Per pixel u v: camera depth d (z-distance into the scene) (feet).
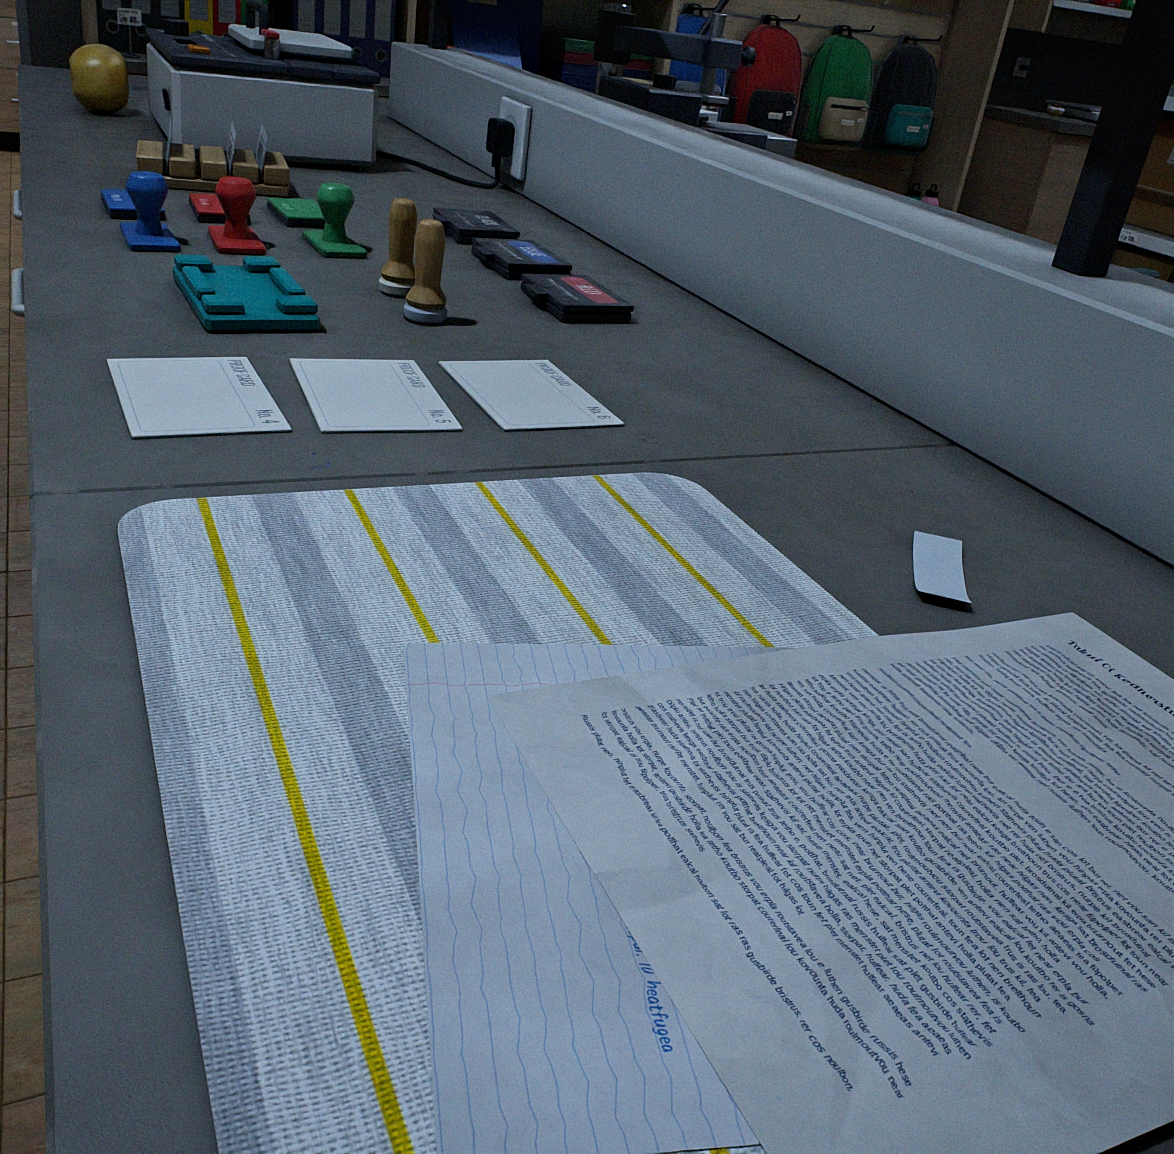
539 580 1.582
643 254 3.536
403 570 1.557
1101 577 1.866
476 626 1.448
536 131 4.220
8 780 5.299
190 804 1.088
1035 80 15.723
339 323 2.583
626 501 1.870
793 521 1.908
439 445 2.006
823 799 1.216
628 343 2.753
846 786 1.243
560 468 1.984
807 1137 0.849
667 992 0.954
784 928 1.038
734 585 1.647
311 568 1.529
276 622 1.396
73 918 0.959
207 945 0.941
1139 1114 0.908
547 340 2.685
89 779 1.115
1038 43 15.457
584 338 2.742
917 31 14.450
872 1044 0.934
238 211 3.038
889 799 1.232
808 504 1.983
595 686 1.353
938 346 2.392
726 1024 0.933
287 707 1.244
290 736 1.200
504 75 4.815
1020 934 1.073
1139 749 1.404
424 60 5.346
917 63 14.221
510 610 1.496
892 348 2.522
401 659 1.358
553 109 4.068
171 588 1.437
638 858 1.095
